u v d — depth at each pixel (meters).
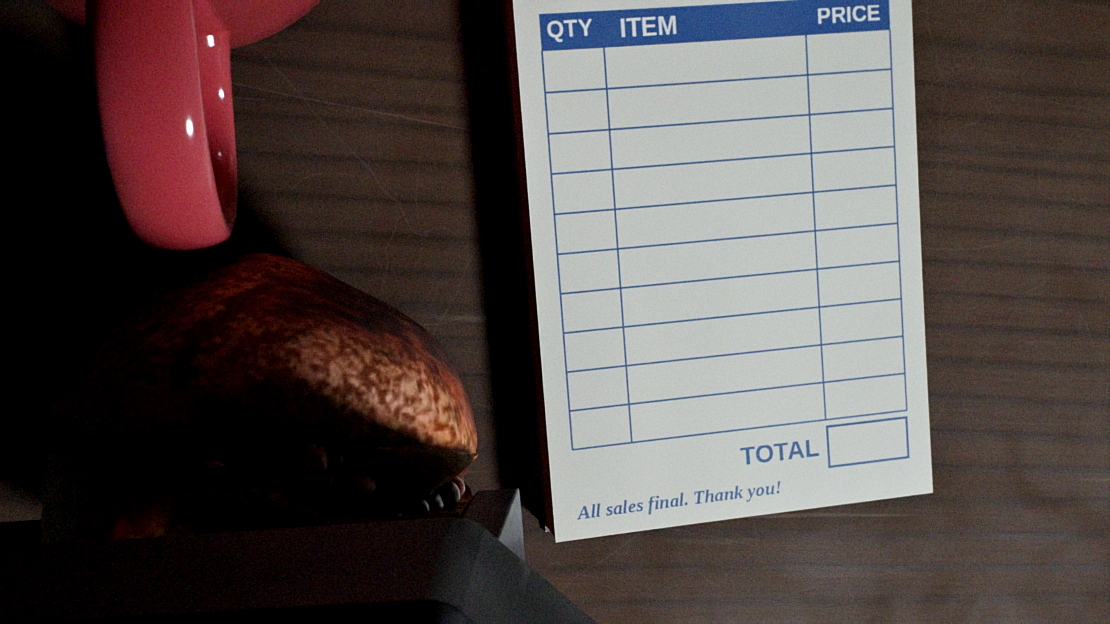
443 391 0.187
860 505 0.270
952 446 0.274
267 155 0.237
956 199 0.269
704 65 0.243
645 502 0.248
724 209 0.246
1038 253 0.274
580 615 0.126
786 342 0.252
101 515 0.165
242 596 0.110
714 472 0.251
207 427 0.164
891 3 0.250
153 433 0.165
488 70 0.245
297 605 0.106
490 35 0.244
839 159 0.250
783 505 0.255
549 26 0.235
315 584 0.111
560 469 0.244
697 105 0.243
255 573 0.115
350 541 0.122
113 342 0.182
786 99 0.247
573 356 0.242
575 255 0.240
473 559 0.117
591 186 0.240
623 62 0.239
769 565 0.267
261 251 0.238
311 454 0.167
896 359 0.257
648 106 0.241
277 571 0.115
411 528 0.124
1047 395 0.278
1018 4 0.268
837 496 0.257
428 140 0.243
